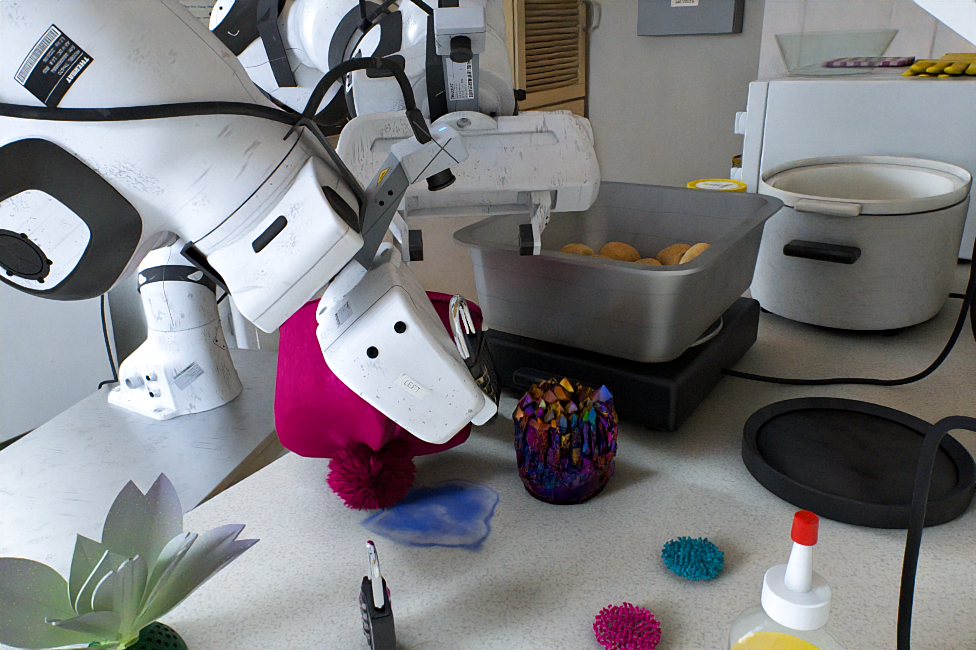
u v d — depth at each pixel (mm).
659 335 675
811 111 1199
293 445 615
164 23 338
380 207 412
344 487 603
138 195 363
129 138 338
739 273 806
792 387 811
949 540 574
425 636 504
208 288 1216
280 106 1113
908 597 382
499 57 604
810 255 876
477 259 755
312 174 365
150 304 1186
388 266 394
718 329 792
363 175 556
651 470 675
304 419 599
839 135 1188
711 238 907
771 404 732
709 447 707
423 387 364
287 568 573
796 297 934
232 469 1072
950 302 1020
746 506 621
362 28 689
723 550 572
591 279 686
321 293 1910
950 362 853
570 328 723
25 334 1520
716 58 2753
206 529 622
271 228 355
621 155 3093
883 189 1083
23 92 332
